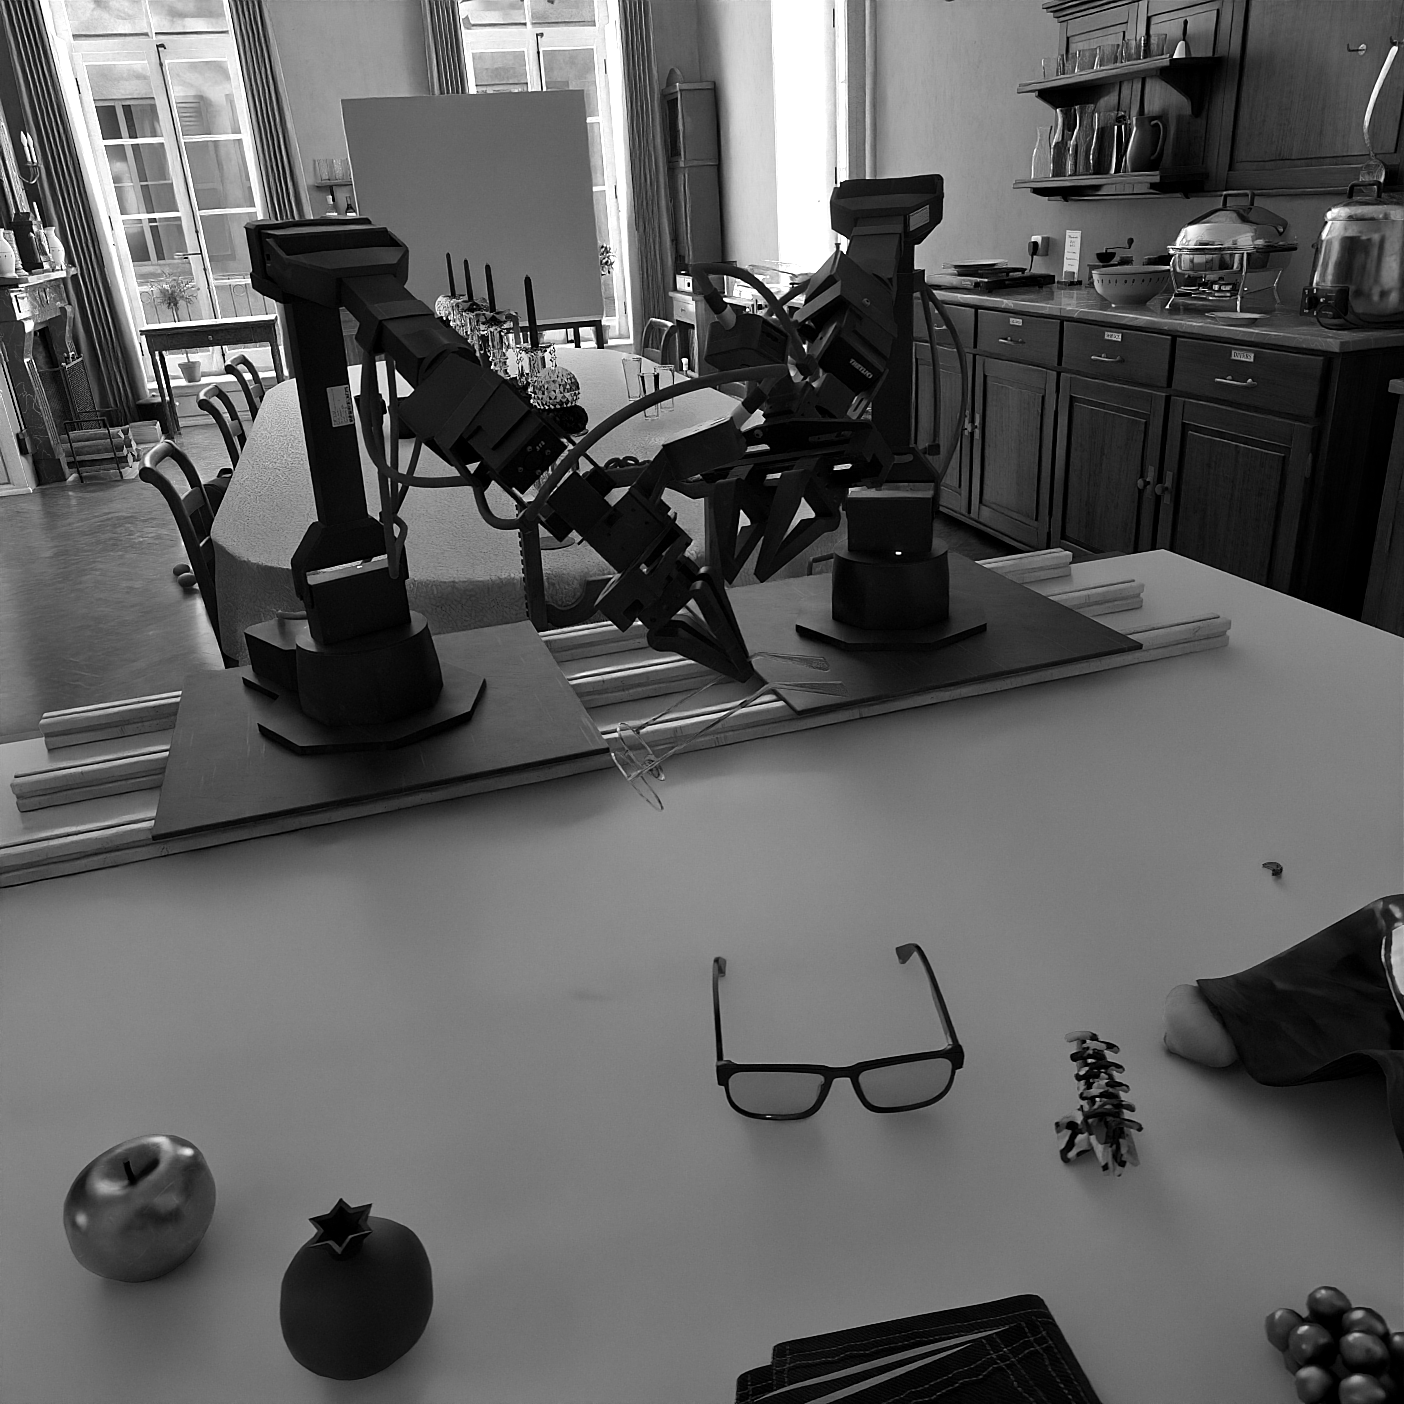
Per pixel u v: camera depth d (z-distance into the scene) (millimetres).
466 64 8333
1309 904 824
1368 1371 467
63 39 8022
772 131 7676
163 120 8314
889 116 6070
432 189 5527
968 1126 650
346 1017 771
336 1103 696
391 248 920
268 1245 603
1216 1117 645
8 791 1117
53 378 7190
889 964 789
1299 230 3606
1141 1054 695
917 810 980
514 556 2276
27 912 914
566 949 827
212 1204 595
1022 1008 739
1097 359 3698
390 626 1125
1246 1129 636
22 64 7646
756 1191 616
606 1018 754
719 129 8688
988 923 826
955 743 1092
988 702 1173
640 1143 653
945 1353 509
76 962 847
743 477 852
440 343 824
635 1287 566
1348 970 742
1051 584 1498
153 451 2758
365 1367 507
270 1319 562
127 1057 747
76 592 4875
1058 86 4333
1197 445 3372
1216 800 966
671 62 8833
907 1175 620
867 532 1259
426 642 1125
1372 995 722
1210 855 890
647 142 8893
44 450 7017
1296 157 3554
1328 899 828
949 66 5421
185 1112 697
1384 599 2947
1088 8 4348
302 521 2642
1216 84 3816
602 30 8919
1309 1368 477
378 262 895
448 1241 598
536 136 5562
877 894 868
